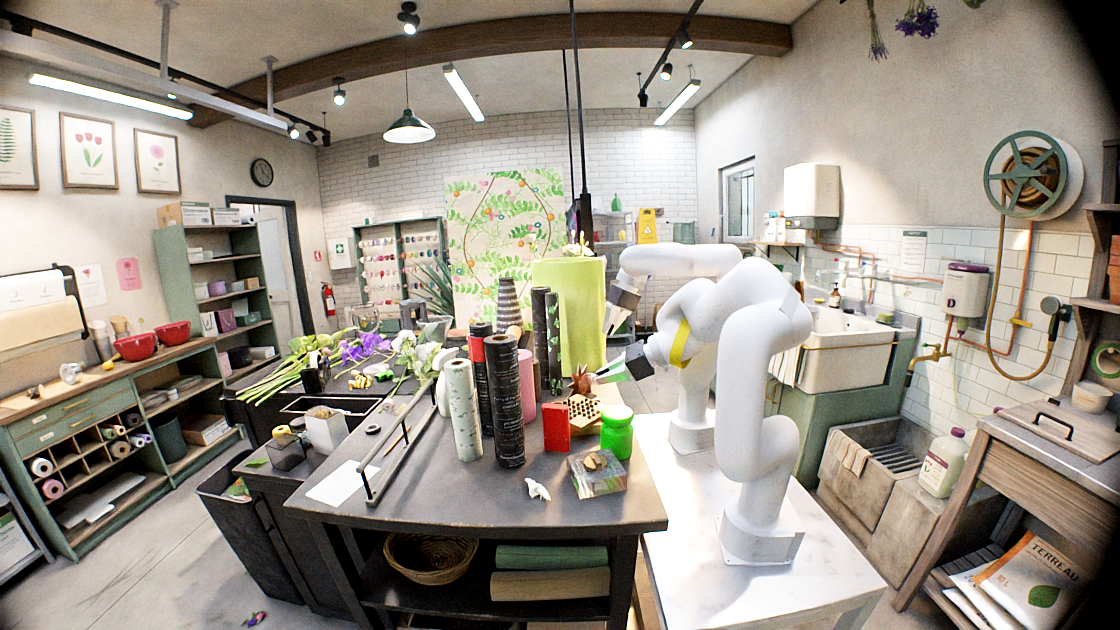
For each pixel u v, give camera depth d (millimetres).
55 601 772
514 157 4213
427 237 4329
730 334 446
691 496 725
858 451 1231
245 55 1866
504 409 715
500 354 686
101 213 1650
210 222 2345
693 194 4190
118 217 1785
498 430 734
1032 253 738
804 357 1460
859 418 1457
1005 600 496
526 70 2898
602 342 1279
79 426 1181
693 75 2959
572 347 1212
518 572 770
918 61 1062
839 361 1406
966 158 961
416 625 935
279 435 988
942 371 1180
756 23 1919
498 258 1884
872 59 1326
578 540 936
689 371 774
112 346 1760
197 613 975
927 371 1267
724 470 478
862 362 1400
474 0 1814
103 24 1045
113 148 1658
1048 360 674
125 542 1225
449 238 1875
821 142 1902
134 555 1164
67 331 1294
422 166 4294
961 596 640
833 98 1700
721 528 586
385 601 739
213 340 2175
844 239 1826
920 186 1232
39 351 1251
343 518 612
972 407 1011
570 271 1149
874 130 1449
